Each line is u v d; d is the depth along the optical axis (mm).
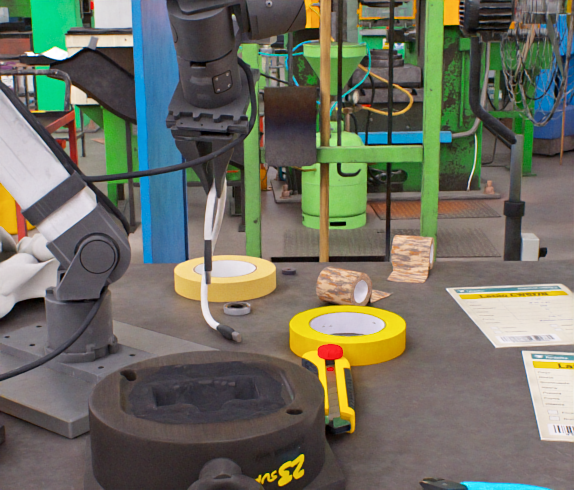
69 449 837
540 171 6813
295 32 5786
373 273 1332
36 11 8627
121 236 930
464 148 6024
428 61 2527
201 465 693
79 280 925
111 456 721
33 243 1280
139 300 1228
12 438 858
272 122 2558
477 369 1000
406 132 5920
